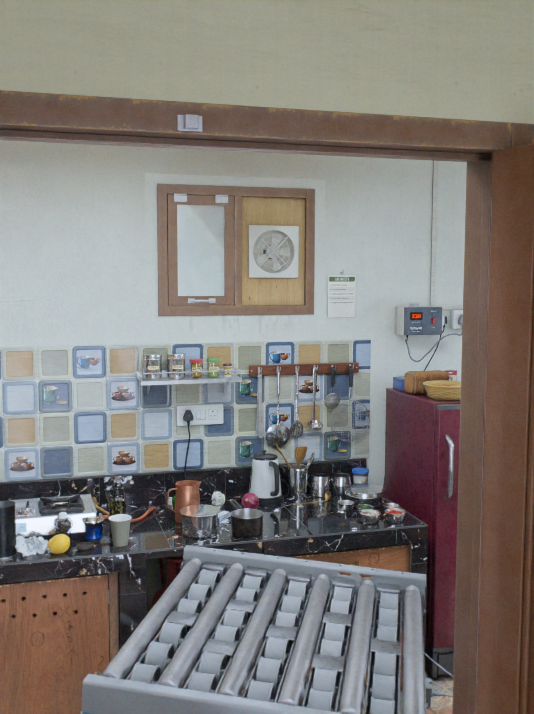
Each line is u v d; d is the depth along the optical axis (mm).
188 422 3809
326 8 1203
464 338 1456
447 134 1268
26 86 1097
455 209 4131
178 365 3681
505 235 1264
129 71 1133
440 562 3605
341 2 1209
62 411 3669
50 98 1099
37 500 3483
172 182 3717
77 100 1109
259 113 1181
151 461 3807
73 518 3275
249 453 3939
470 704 1443
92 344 3685
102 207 3640
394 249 4057
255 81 1184
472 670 1433
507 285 1265
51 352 3632
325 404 4003
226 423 3892
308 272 3933
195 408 3832
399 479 3939
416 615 2609
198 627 2423
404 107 1253
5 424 3604
